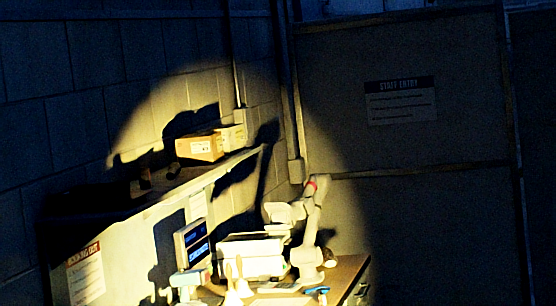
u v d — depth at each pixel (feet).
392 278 20.349
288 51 20.220
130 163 12.311
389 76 19.863
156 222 12.739
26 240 9.718
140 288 12.057
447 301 20.156
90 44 11.498
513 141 19.451
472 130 19.632
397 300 20.382
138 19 12.993
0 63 9.540
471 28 19.398
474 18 19.363
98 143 11.469
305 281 13.104
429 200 19.987
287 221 12.493
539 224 19.586
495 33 19.310
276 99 19.557
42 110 10.239
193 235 12.417
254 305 12.358
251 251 13.537
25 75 9.961
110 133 11.815
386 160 20.081
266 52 19.117
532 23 19.151
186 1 14.880
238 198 16.529
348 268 13.752
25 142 9.841
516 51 19.283
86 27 11.434
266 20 19.332
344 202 20.377
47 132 10.330
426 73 19.695
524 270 19.707
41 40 10.353
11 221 9.450
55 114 10.507
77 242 9.856
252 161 17.526
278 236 13.909
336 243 20.520
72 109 10.903
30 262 9.739
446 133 19.751
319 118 20.280
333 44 20.033
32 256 9.775
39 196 10.017
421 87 19.742
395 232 20.219
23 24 10.014
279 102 19.745
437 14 19.483
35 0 10.304
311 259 13.087
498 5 19.202
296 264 13.179
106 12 11.981
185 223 13.759
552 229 19.542
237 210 16.416
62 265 10.182
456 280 20.063
